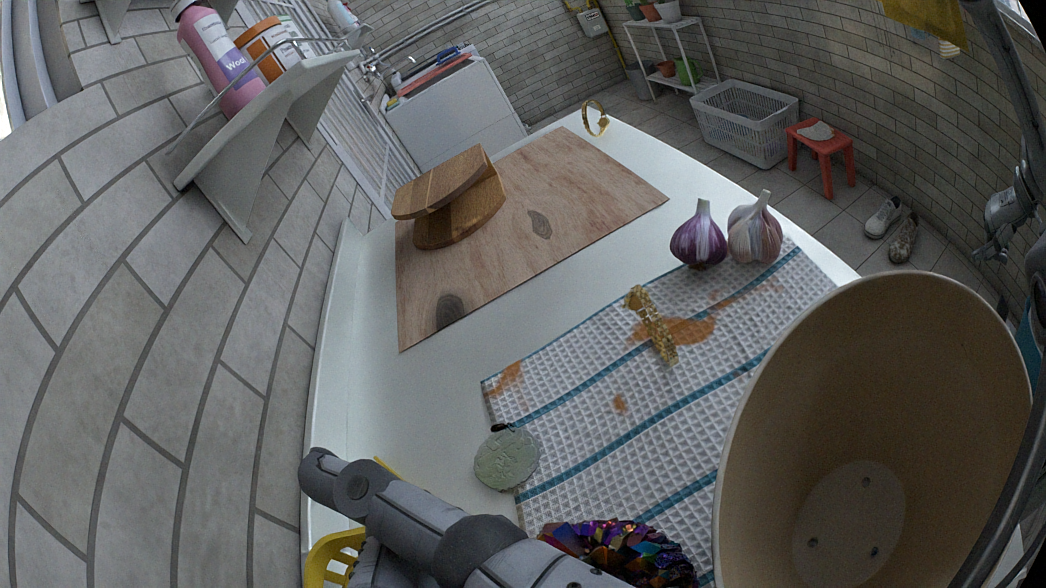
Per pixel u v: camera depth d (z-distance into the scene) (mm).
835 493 159
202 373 264
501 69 2902
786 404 159
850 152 1186
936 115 626
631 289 285
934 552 65
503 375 358
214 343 295
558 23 2756
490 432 325
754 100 1812
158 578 115
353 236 709
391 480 91
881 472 146
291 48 428
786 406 160
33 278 105
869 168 1206
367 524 83
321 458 101
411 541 75
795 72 1347
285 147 627
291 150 647
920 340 124
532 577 59
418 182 605
